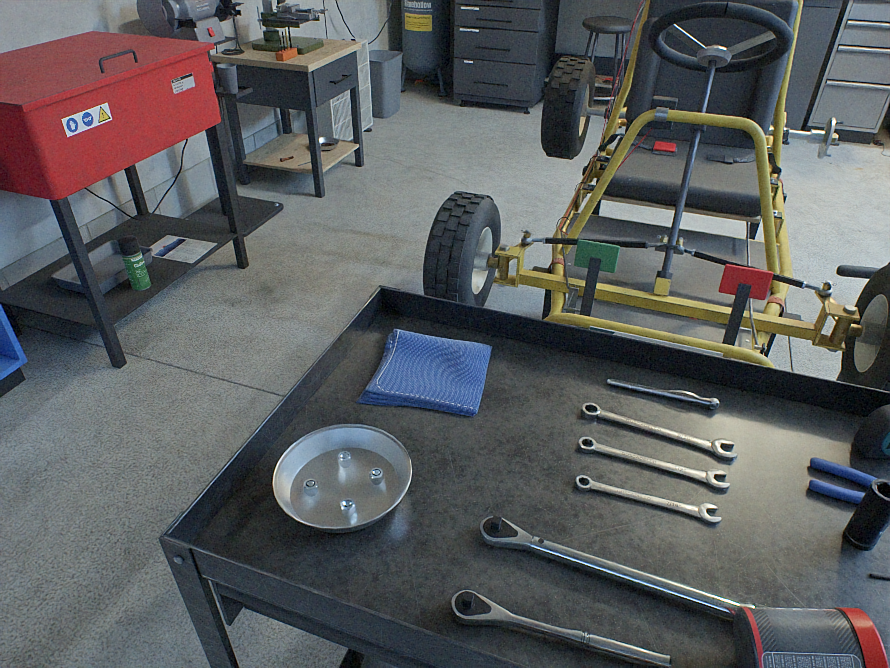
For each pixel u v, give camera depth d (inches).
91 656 54.91
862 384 45.38
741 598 24.62
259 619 57.71
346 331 36.03
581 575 25.38
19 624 57.18
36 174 70.63
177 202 122.83
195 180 126.21
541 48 170.03
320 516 26.86
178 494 69.16
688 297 53.08
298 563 25.73
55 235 99.50
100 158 76.03
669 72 69.79
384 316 39.98
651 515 27.76
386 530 27.04
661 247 52.83
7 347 80.25
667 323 50.00
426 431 31.82
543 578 25.26
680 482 29.27
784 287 54.74
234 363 87.51
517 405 33.41
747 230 60.71
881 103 152.59
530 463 30.15
